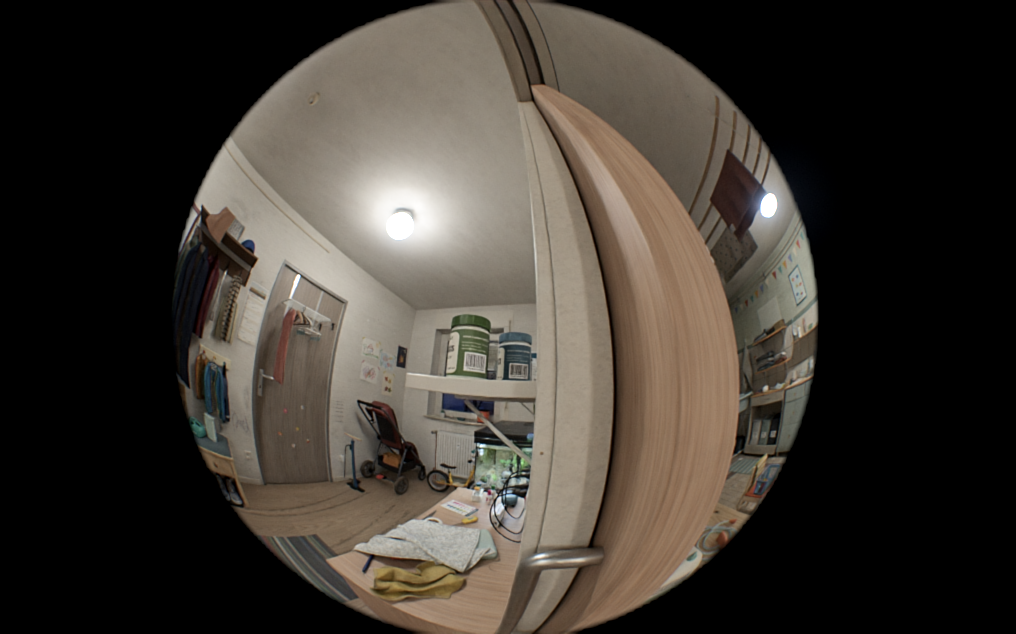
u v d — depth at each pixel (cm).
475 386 21.5
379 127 66.9
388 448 223.2
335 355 170.0
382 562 16.7
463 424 244.3
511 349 33.1
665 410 5.2
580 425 10.4
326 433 138.7
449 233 162.0
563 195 16.8
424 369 284.2
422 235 163.7
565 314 12.9
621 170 8.4
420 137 79.9
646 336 7.5
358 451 172.6
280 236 98.3
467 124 74.6
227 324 49.2
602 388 10.8
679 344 5.1
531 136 23.5
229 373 47.3
